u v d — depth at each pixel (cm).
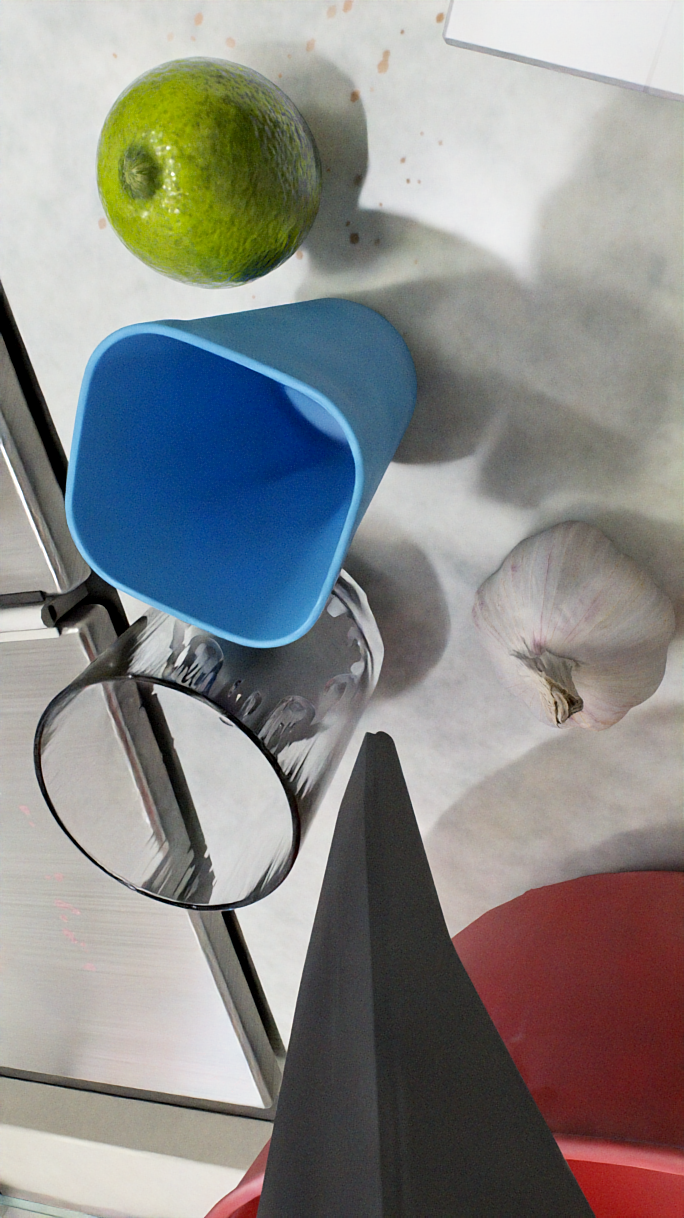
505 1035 20.8
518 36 20.7
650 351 23.9
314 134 24.0
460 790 32.9
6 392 34.0
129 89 20.0
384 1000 6.3
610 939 23.6
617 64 20.4
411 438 27.1
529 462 26.3
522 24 20.6
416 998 6.4
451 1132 5.5
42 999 51.3
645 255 22.9
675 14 19.6
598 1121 17.5
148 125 19.4
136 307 28.0
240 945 47.7
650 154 21.8
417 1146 5.4
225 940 46.0
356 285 25.5
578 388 24.9
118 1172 55.2
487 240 23.9
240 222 20.4
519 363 25.1
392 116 23.2
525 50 20.8
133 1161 53.9
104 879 44.4
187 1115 54.9
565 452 25.9
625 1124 17.3
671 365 23.9
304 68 23.3
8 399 34.1
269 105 20.3
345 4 22.3
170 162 19.5
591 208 22.8
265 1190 8.3
